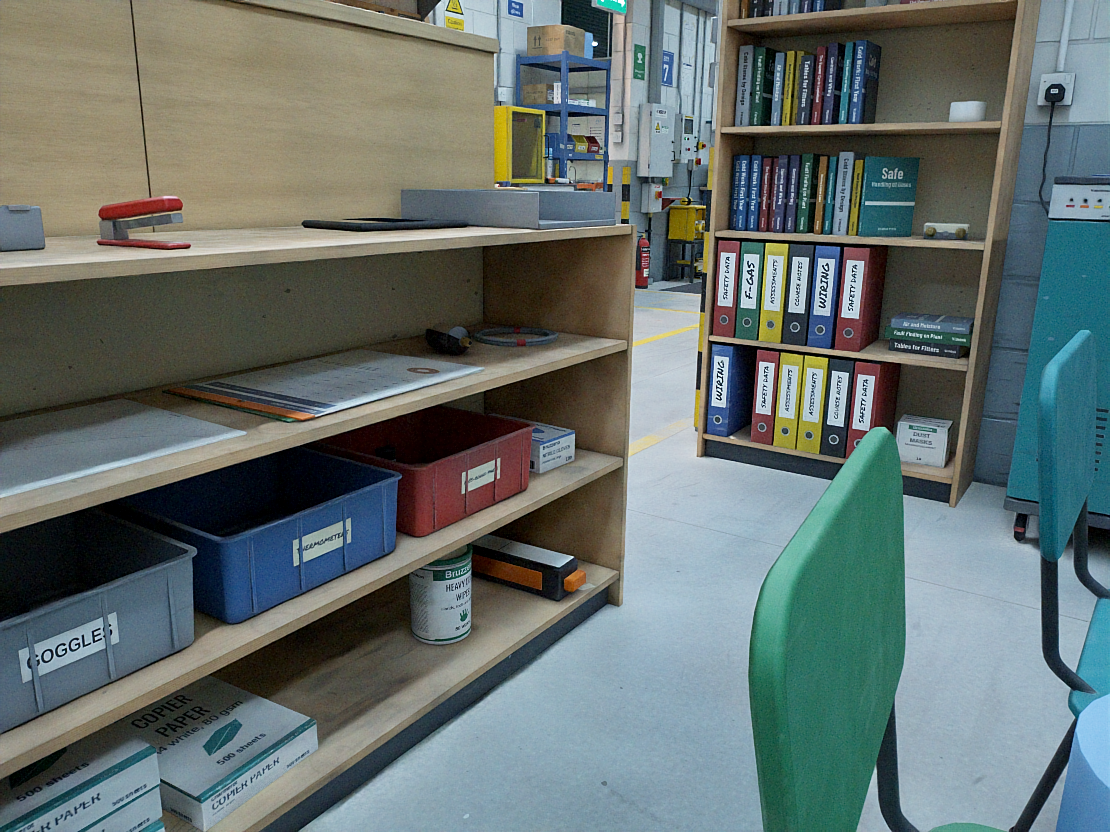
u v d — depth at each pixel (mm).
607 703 1652
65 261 899
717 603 2051
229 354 1511
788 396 2908
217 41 1412
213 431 1153
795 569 390
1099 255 2142
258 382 1417
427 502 1474
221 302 1482
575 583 1836
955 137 2729
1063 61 2520
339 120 1641
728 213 3001
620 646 1856
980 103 2505
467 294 2013
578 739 1545
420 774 1448
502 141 5562
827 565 434
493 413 2026
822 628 424
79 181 1267
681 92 8398
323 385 1403
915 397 2957
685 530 2478
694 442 3317
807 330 2840
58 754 1100
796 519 2570
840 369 2792
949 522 2563
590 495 2006
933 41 2709
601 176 16968
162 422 1192
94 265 904
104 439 1112
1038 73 2580
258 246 1123
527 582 1877
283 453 1558
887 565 604
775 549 2358
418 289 1875
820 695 420
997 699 1681
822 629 424
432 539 1482
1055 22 2531
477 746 1522
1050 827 1346
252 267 1522
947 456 2828
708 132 9021
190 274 1426
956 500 2679
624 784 1431
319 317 1663
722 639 1890
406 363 1578
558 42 6057
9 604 1080
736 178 2962
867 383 2754
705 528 2494
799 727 383
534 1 6349
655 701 1661
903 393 2977
